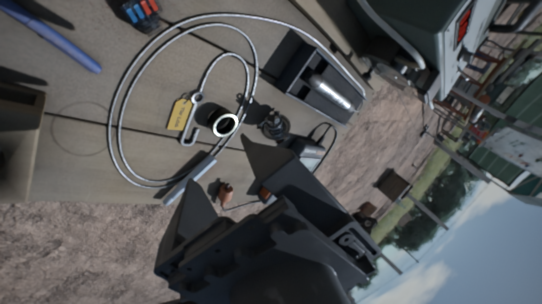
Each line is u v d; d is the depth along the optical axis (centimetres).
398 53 29.9
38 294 99.0
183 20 19.2
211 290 10.1
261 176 11.1
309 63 31.0
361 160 268.6
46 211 75.5
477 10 21.4
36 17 12.3
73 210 83.6
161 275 11.4
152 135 25.1
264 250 9.6
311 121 42.6
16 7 11.6
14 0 11.8
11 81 13.6
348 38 31.4
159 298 193.1
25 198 15.1
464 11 18.8
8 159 13.0
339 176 255.0
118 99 20.0
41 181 18.8
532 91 297.9
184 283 10.2
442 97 35.6
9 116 11.7
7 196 14.2
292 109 37.2
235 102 29.6
